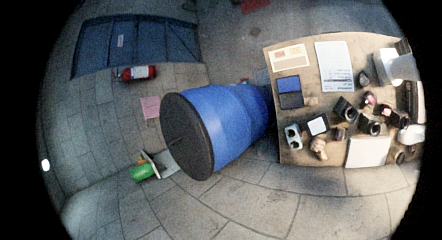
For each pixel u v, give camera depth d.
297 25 0.851
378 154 0.220
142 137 1.071
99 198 0.368
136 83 0.999
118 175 0.729
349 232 0.111
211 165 0.408
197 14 1.558
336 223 0.172
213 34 1.532
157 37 1.187
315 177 0.412
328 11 0.539
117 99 0.837
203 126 0.379
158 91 1.224
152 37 1.127
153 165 0.643
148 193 0.513
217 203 0.427
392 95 0.135
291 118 0.497
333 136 0.389
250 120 0.580
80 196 0.276
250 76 1.431
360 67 0.229
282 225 0.261
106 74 0.693
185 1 1.315
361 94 0.261
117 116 0.846
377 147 0.224
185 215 0.370
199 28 1.648
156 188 0.563
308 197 0.330
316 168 0.464
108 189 0.498
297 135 0.433
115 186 0.552
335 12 0.489
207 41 1.646
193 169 0.516
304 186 0.391
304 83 0.414
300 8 0.722
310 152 0.476
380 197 0.110
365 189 0.198
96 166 0.601
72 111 0.389
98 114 0.666
